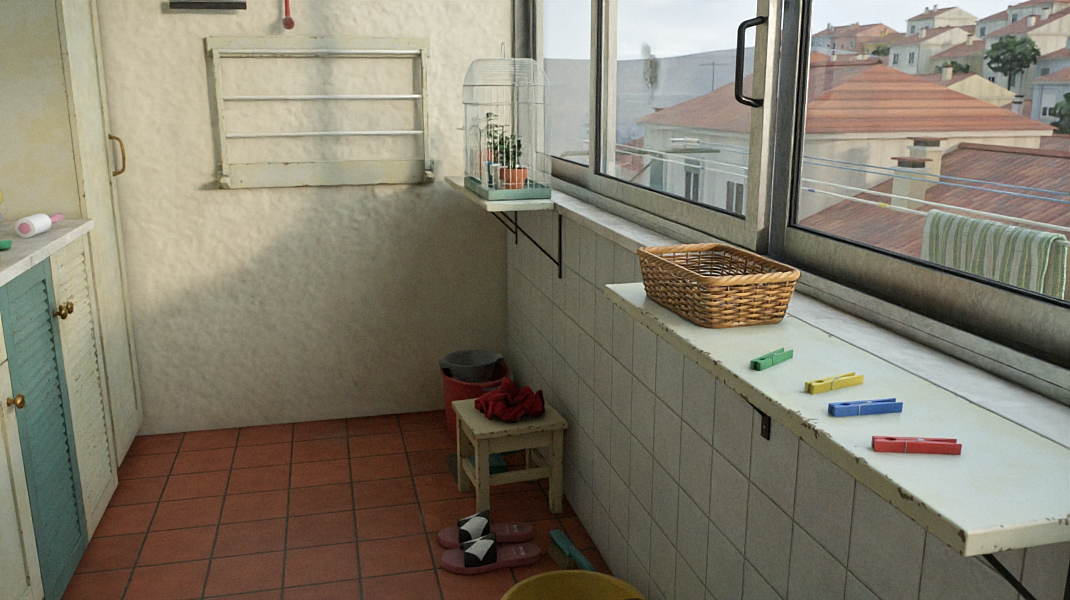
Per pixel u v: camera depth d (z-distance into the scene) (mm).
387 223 3318
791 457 1377
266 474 2949
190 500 2763
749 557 1540
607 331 2258
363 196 3274
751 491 1518
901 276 1214
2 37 2491
